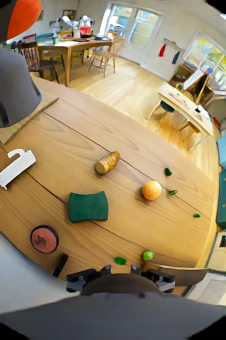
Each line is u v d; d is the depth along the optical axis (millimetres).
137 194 317
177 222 305
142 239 269
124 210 293
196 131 1402
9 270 109
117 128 395
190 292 272
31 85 290
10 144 291
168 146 418
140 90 1988
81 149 336
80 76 1819
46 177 283
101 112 412
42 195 263
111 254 240
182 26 998
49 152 311
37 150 305
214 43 865
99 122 390
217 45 845
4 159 269
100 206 259
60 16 1283
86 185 299
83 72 1912
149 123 1607
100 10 1315
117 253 243
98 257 231
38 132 328
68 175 299
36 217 238
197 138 1821
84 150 336
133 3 841
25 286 99
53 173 291
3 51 127
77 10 1338
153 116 1706
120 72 2205
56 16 1199
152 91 2101
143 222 289
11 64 167
